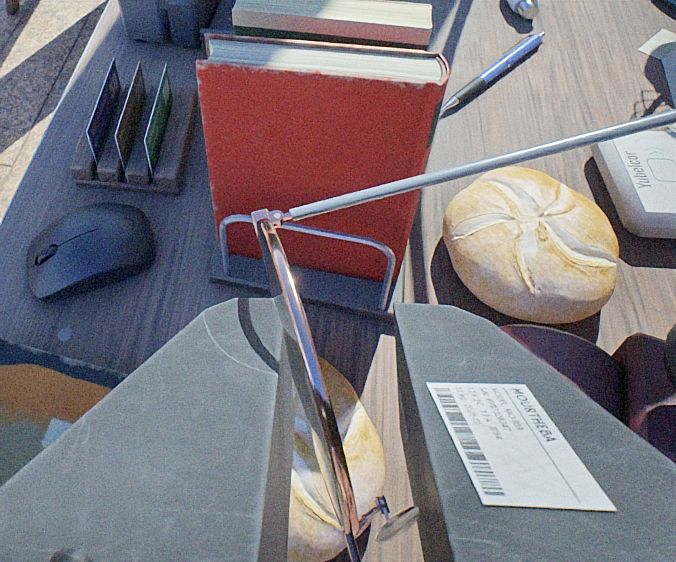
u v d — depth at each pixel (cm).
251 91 34.0
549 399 8.8
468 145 51.5
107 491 7.8
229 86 34.2
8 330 46.1
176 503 7.5
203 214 50.6
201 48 64.6
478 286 40.6
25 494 7.9
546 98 53.7
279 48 33.9
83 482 8.0
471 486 7.4
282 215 13.9
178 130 53.8
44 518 7.5
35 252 48.3
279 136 35.9
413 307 11.6
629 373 30.0
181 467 8.1
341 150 35.2
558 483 7.3
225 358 10.5
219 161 39.1
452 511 7.0
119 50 66.3
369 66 32.0
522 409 8.6
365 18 36.0
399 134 33.0
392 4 36.5
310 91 32.8
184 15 61.3
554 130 51.3
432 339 10.5
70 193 54.1
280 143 36.3
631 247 43.6
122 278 47.0
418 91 30.7
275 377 9.8
